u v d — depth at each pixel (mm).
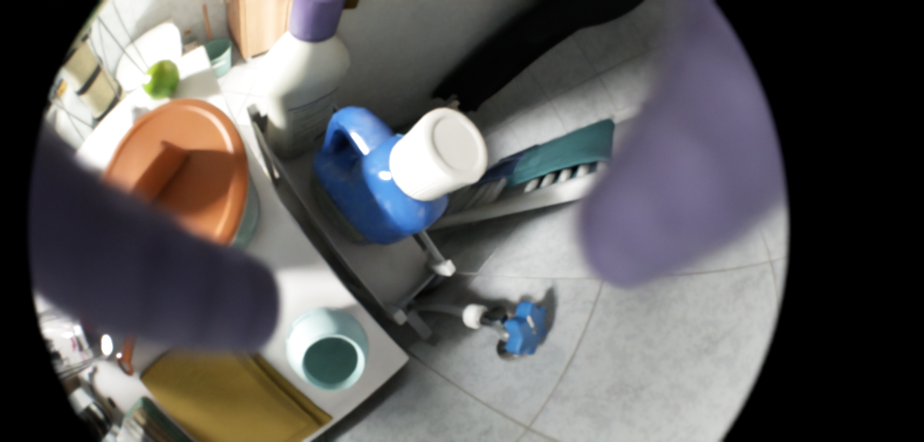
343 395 211
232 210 104
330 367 199
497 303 326
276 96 181
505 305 310
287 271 209
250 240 172
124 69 248
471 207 595
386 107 716
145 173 64
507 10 374
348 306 231
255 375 165
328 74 189
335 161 241
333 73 194
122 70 242
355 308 234
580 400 122
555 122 787
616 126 564
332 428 249
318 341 209
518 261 385
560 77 647
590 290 220
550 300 257
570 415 117
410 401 244
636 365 106
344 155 245
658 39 241
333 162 241
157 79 109
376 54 391
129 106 115
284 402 171
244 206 113
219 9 579
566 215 396
